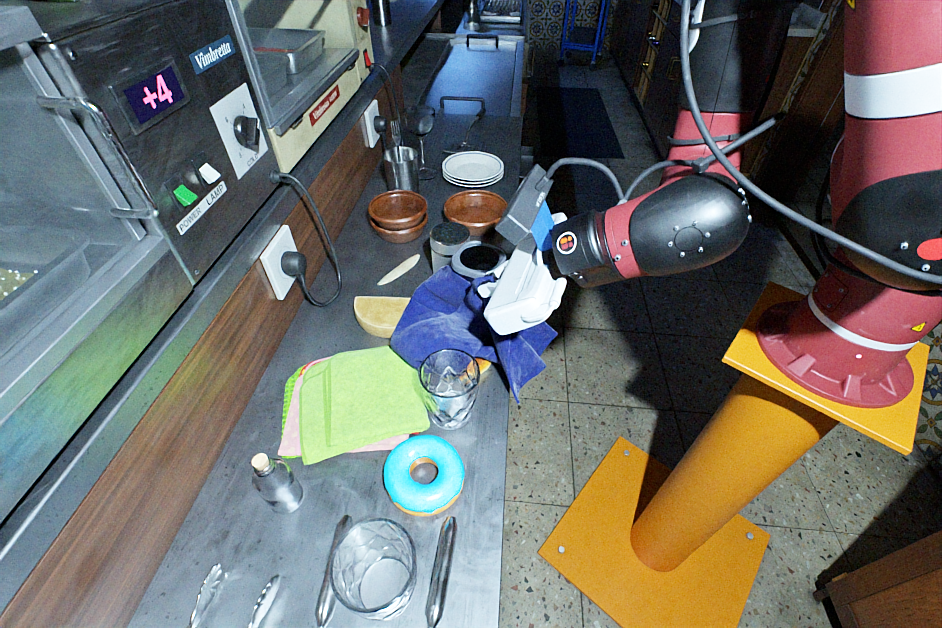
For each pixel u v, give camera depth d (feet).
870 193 1.149
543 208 1.650
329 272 2.712
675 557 3.831
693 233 1.366
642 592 4.018
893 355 1.909
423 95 5.083
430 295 2.273
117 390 1.375
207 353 1.726
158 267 1.476
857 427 1.943
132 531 1.419
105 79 1.236
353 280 2.660
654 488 4.707
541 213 1.628
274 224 2.155
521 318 1.738
